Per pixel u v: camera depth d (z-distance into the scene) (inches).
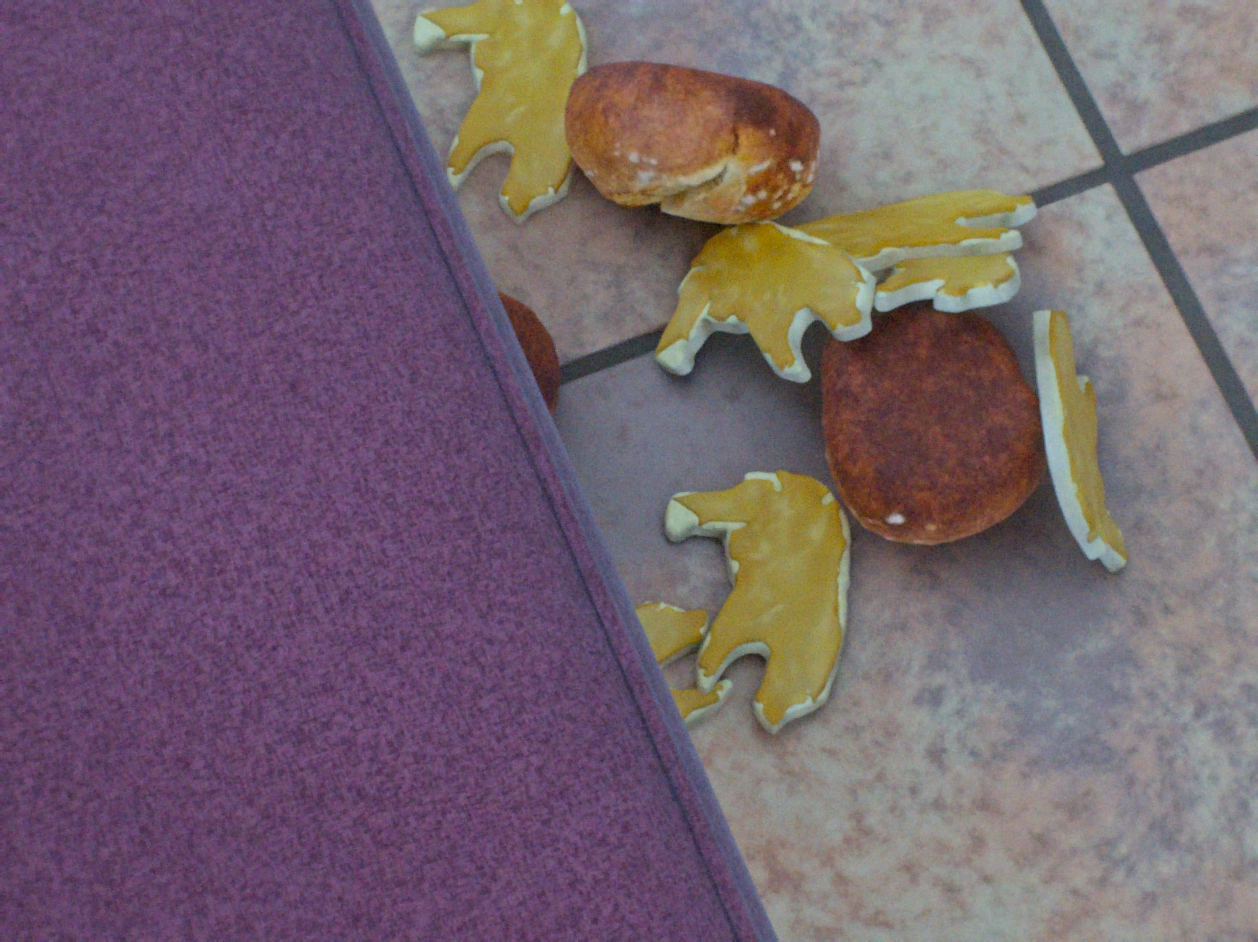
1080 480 52.78
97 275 37.82
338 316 37.71
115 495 36.74
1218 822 53.11
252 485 36.69
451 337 37.82
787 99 55.37
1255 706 53.87
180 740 35.80
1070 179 57.78
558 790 35.56
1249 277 56.93
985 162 57.83
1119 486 55.41
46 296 37.70
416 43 58.57
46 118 38.66
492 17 58.62
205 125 38.71
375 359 37.49
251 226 38.19
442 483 36.89
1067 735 53.70
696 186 55.23
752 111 54.78
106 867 35.38
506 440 37.40
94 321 37.58
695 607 54.60
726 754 53.60
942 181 57.69
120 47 39.06
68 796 35.64
